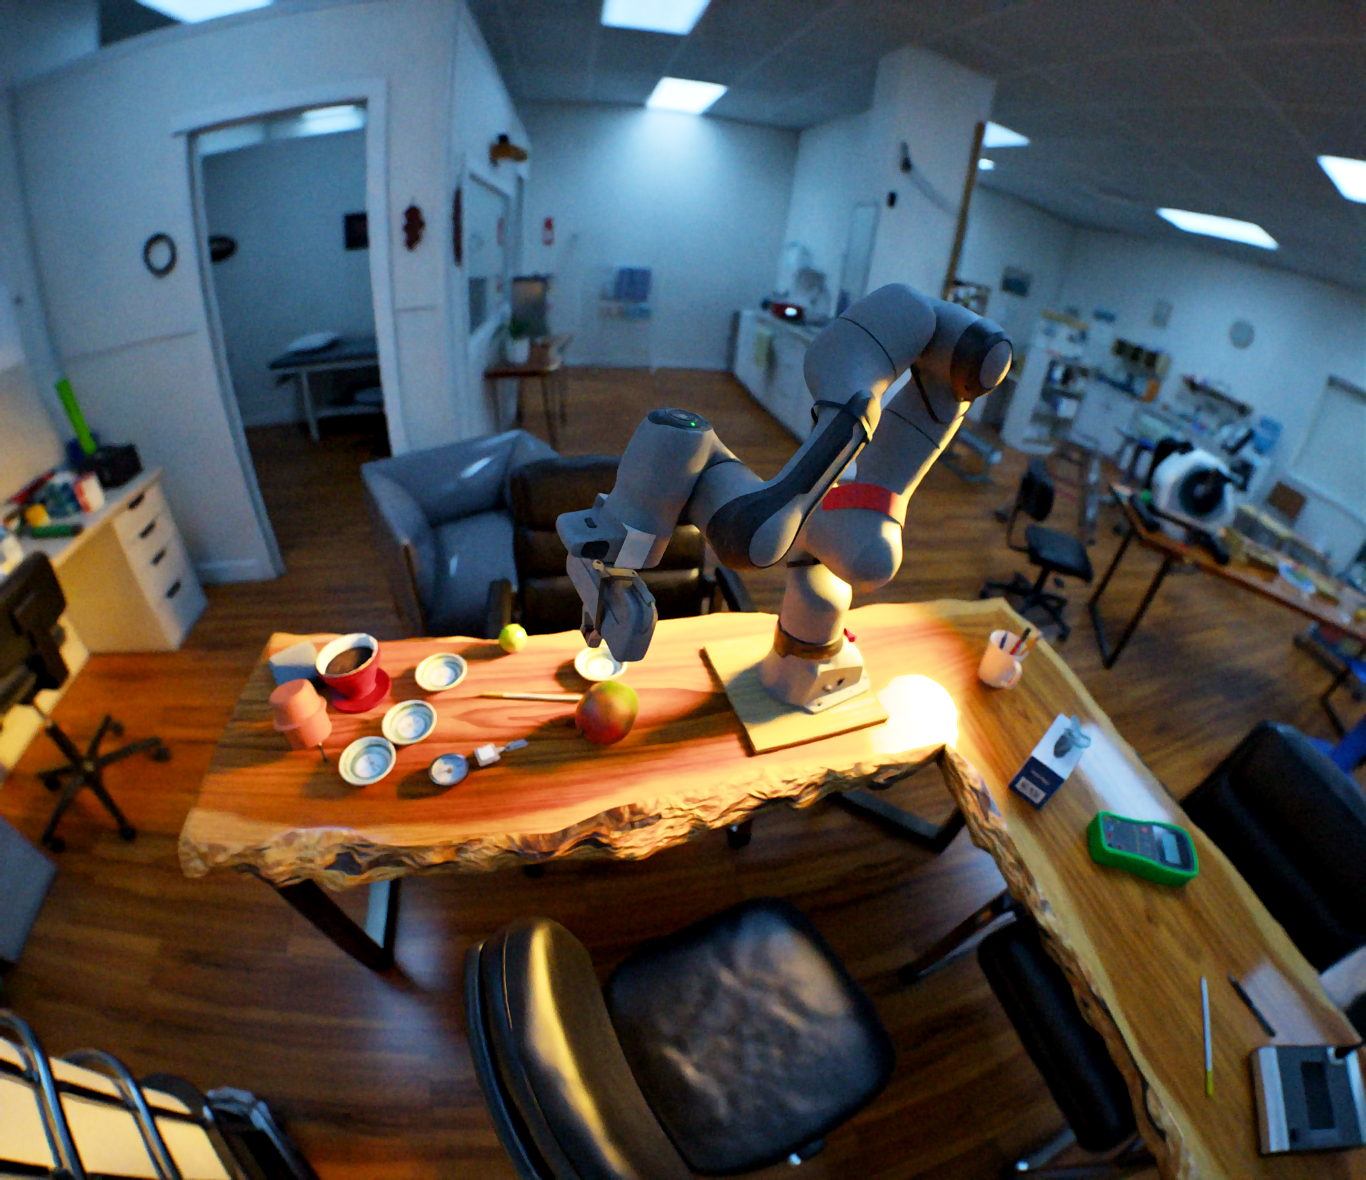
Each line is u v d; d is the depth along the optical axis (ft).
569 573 2.398
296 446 11.788
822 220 15.406
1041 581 8.479
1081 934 2.045
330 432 12.672
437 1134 2.499
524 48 9.044
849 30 7.208
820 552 2.608
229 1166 1.374
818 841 5.096
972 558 10.402
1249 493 13.763
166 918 3.099
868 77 9.541
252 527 6.786
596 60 10.122
